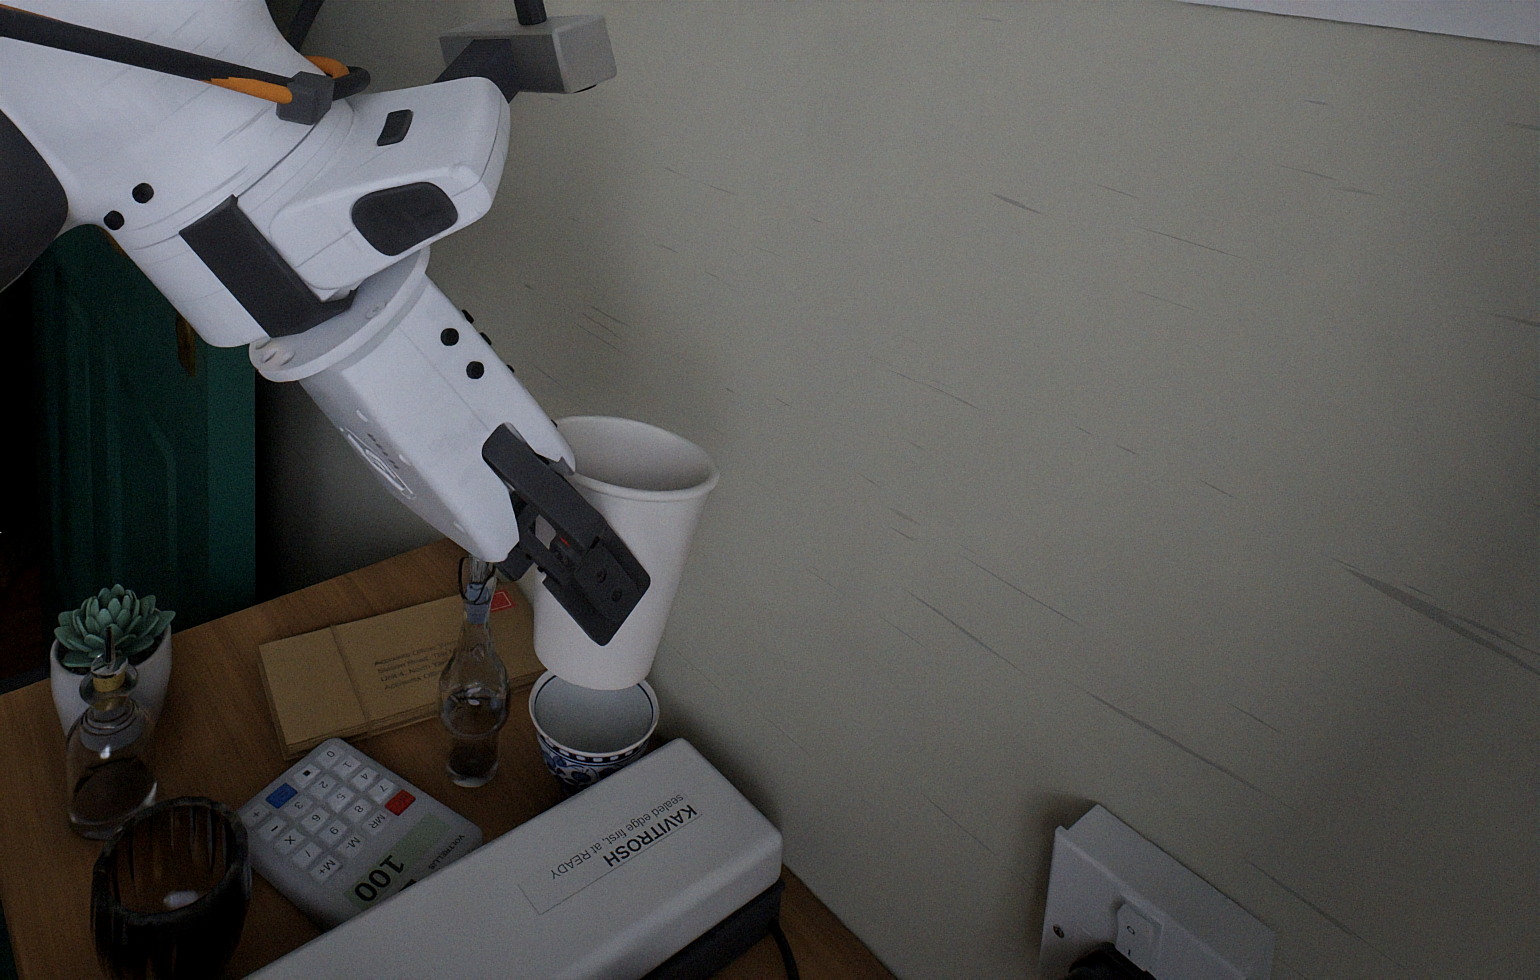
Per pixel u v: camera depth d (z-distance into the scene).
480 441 0.374
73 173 0.337
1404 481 0.424
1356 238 0.435
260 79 0.327
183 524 1.087
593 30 0.415
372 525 1.209
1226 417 0.478
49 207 0.333
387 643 0.877
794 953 0.646
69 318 1.533
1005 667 0.572
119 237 0.352
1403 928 0.428
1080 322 0.533
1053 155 0.542
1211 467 0.484
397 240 0.349
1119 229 0.515
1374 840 0.436
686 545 0.447
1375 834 0.435
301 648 0.866
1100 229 0.523
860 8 0.636
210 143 0.337
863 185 0.639
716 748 0.760
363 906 0.644
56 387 1.667
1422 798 0.422
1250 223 0.468
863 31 0.635
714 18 0.736
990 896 0.583
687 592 0.779
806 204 0.675
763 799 0.723
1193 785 0.494
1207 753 0.489
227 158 0.338
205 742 0.784
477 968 0.562
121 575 1.368
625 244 0.823
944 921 0.608
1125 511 0.517
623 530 0.431
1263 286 0.464
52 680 0.768
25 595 2.007
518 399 0.385
